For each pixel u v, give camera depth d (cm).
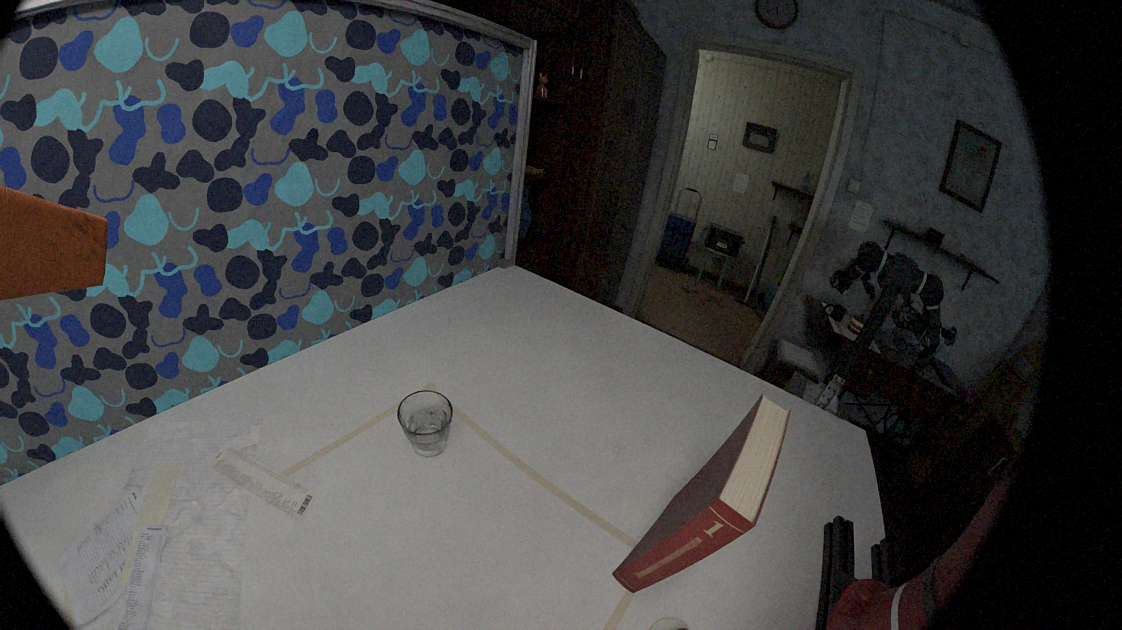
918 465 75.2
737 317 250.4
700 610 22.7
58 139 15.3
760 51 117.9
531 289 96.1
